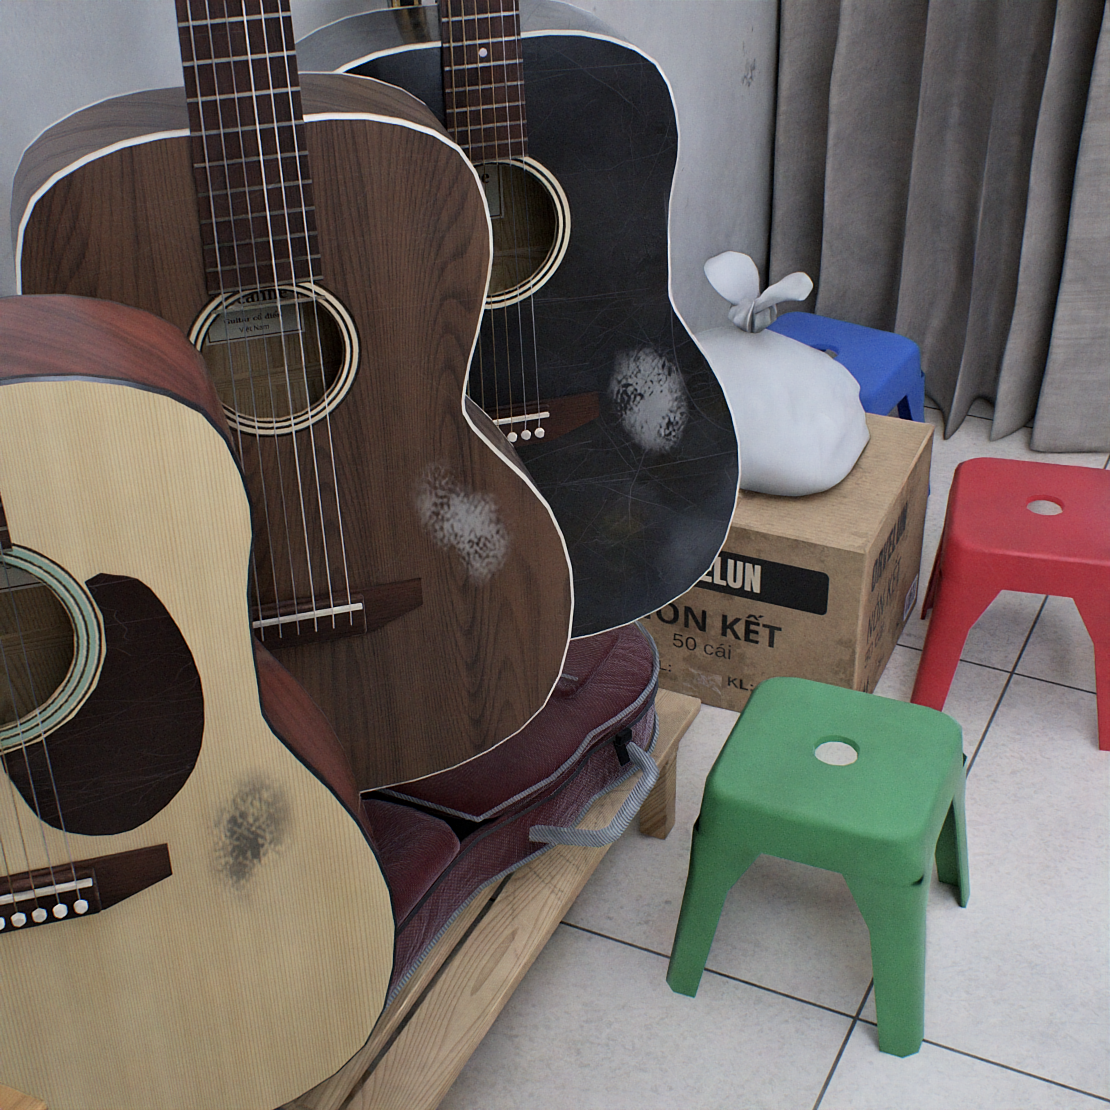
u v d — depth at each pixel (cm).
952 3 248.2
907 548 221.9
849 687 209.6
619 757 180.3
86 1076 107.1
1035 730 214.7
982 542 204.4
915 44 255.1
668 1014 179.0
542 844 174.9
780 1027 177.5
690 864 175.5
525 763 172.2
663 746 189.6
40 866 99.7
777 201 268.3
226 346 122.1
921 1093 170.6
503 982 162.6
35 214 105.1
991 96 246.8
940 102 256.0
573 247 138.0
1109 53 235.0
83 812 98.8
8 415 87.7
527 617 127.7
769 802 168.6
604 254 139.0
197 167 105.9
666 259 140.7
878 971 171.1
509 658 128.9
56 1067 106.2
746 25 248.6
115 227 106.8
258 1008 108.5
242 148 105.6
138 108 109.7
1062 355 258.2
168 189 106.6
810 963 184.4
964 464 218.5
